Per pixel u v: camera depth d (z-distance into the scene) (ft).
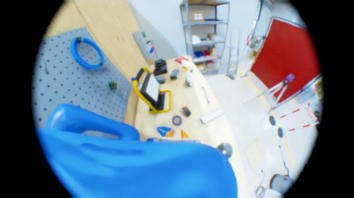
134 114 1.719
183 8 2.384
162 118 1.499
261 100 3.156
